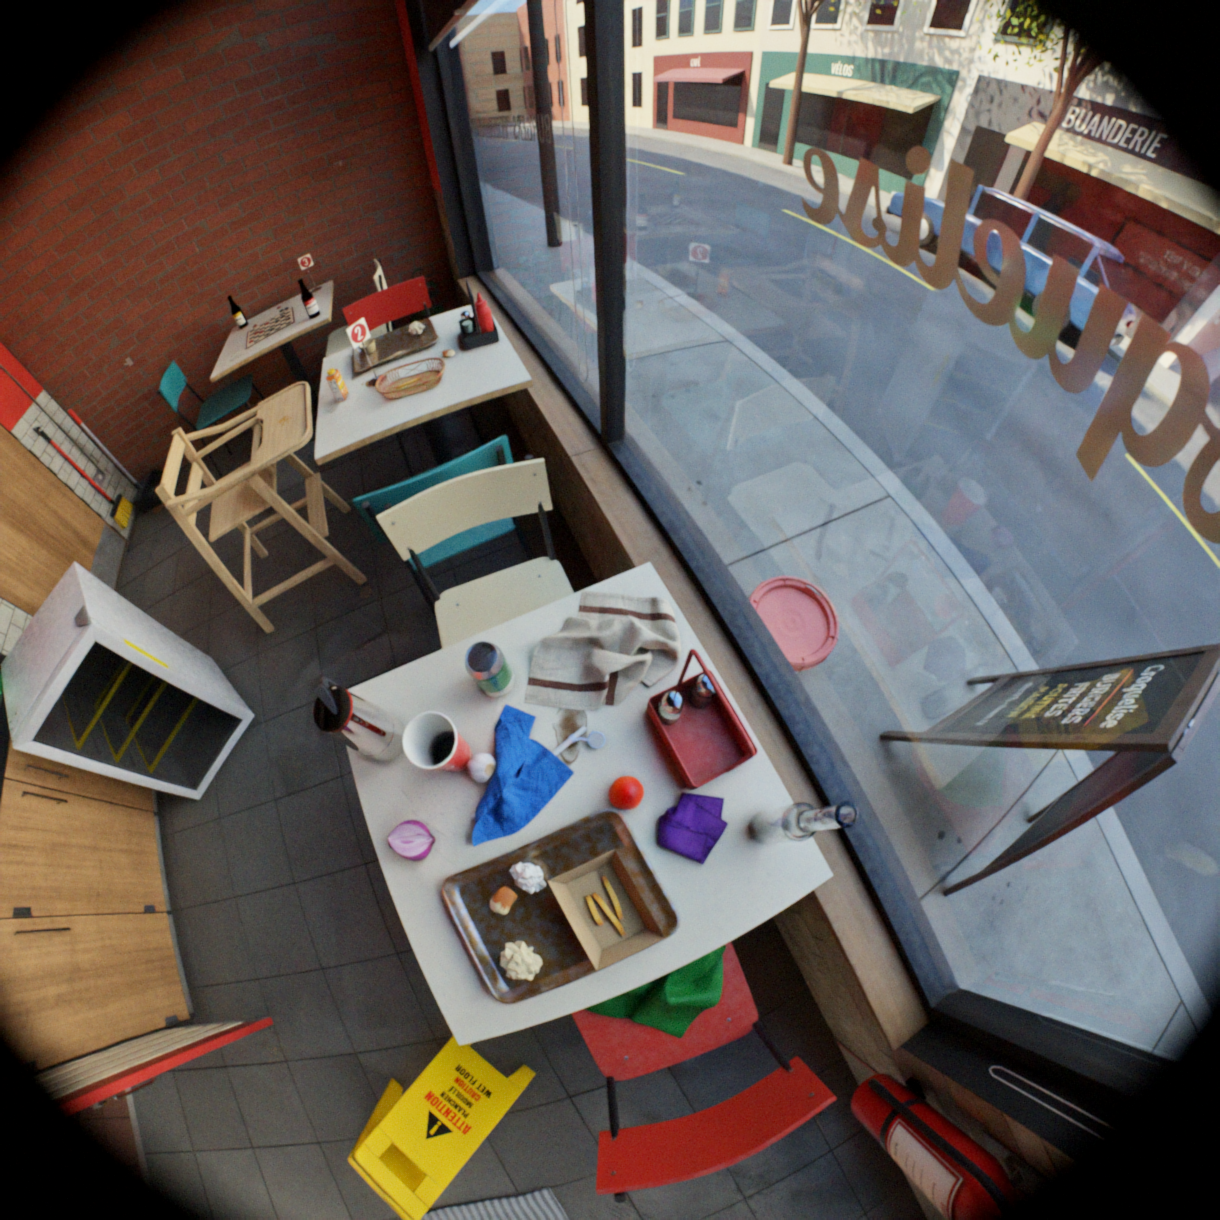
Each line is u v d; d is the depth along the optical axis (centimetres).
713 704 79.2
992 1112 29.4
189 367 193.1
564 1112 85.6
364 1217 58.3
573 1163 75.1
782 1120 38.8
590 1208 65.7
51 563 138.0
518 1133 80.9
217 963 101.7
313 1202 58.6
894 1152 35.9
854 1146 69.6
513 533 192.0
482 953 58.6
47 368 130.3
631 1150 41.5
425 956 58.5
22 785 69.6
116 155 85.0
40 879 62.8
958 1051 43.3
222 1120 68.9
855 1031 75.4
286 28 82.3
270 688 159.4
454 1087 74.3
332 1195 61.2
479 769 70.5
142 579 191.8
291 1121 74.1
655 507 119.2
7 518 111.0
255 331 178.0
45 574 132.7
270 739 148.8
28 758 75.2
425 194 187.1
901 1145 35.7
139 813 116.7
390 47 108.5
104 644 83.5
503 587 125.9
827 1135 73.6
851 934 69.2
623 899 63.6
